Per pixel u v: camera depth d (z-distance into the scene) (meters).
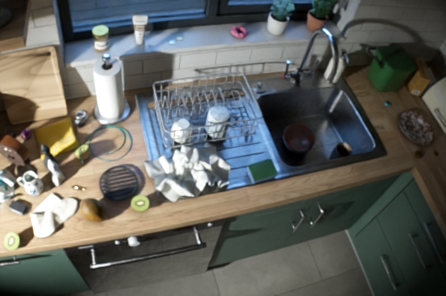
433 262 1.488
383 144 1.556
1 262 1.236
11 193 1.201
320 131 1.786
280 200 1.337
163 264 1.652
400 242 1.712
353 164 1.472
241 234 1.635
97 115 1.430
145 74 1.505
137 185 1.283
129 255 1.449
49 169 1.266
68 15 1.298
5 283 1.422
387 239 1.813
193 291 1.984
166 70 1.522
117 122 1.427
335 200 1.644
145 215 1.238
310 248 2.217
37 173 1.264
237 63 1.607
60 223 1.168
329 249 2.226
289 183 1.383
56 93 1.346
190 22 1.510
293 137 1.728
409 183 1.627
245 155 1.430
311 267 2.146
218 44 1.481
